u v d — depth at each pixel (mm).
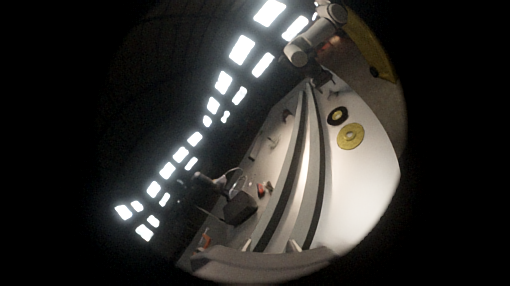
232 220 296
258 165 606
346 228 66
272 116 1165
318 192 171
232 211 325
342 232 66
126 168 6035
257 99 8893
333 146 254
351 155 177
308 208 156
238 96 15299
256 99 8935
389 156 65
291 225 176
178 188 17381
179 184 17961
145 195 11344
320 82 375
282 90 6114
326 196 169
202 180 352
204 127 25645
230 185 713
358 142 172
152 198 12214
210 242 286
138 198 9081
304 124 493
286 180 288
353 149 180
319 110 445
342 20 95
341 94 343
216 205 615
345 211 100
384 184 51
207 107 20165
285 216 215
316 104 478
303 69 332
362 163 134
